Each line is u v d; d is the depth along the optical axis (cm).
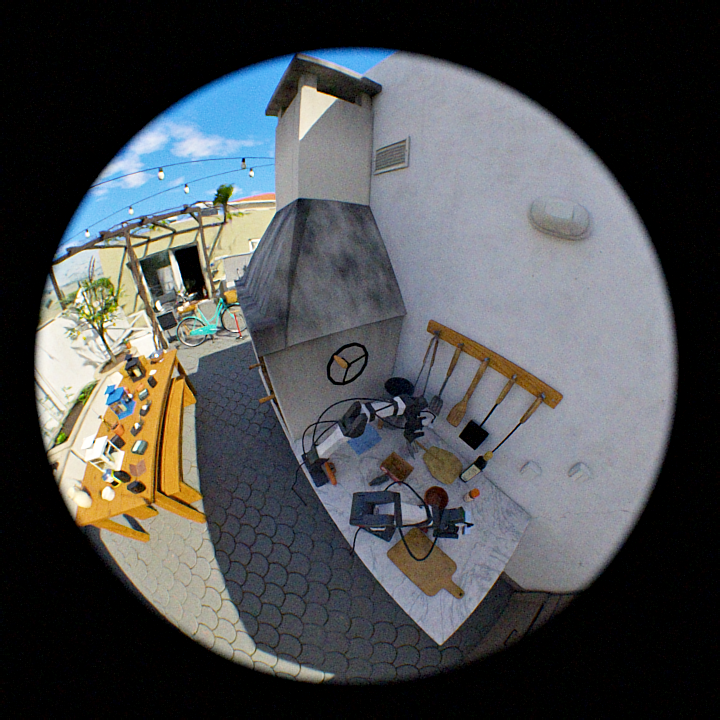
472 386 70.6
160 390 130.3
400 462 89.7
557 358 43.3
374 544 58.5
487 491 73.5
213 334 379.0
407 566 49.5
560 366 42.9
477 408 77.2
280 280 63.0
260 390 245.1
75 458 68.5
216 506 119.7
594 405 33.9
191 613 40.4
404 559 51.9
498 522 59.6
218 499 125.3
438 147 42.7
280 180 72.8
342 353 85.7
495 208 41.8
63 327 100.5
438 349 86.6
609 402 29.2
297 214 65.0
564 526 41.2
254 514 122.2
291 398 81.3
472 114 25.5
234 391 239.1
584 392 36.7
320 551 105.5
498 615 48.8
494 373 65.8
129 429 90.5
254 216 503.4
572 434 41.5
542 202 25.9
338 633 54.4
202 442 169.3
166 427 130.9
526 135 19.5
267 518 121.6
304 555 101.6
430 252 70.6
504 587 66.4
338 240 75.1
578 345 36.2
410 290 87.9
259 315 63.0
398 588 43.2
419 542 57.2
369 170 71.1
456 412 80.9
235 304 349.0
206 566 76.2
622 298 20.8
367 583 86.7
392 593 41.7
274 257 66.6
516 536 51.8
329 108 40.5
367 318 82.3
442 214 58.1
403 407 74.2
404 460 86.1
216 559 83.5
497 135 25.8
